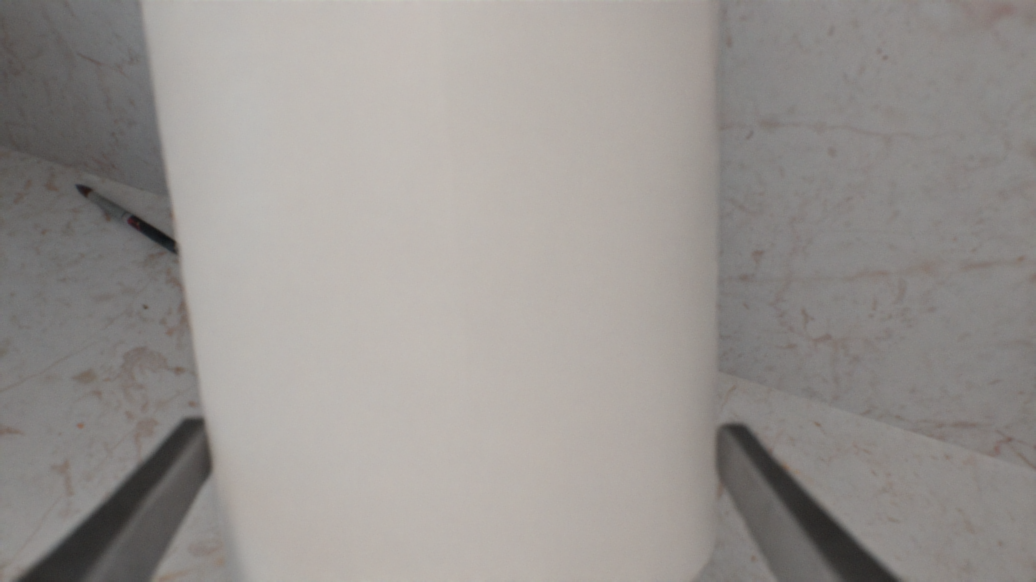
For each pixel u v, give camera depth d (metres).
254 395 0.088
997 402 0.394
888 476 0.414
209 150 0.083
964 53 0.274
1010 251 0.327
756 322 0.413
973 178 0.308
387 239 0.077
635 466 0.090
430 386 0.080
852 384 0.422
